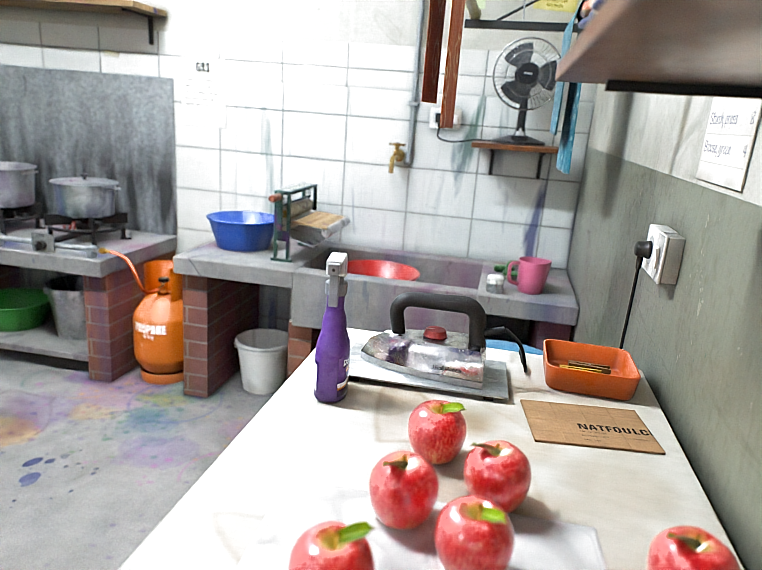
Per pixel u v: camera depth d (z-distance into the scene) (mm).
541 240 2701
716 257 881
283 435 832
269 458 776
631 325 1346
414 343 1022
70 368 2822
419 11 2546
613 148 1895
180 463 2154
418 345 1018
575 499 740
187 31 2803
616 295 1550
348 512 683
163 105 2911
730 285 816
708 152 967
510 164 2646
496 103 2595
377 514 655
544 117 2570
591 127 2511
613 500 745
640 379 1110
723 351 811
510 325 2840
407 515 636
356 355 1088
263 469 752
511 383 1050
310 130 2789
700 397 874
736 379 760
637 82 676
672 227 1125
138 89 2917
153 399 2589
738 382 753
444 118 1260
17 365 2817
